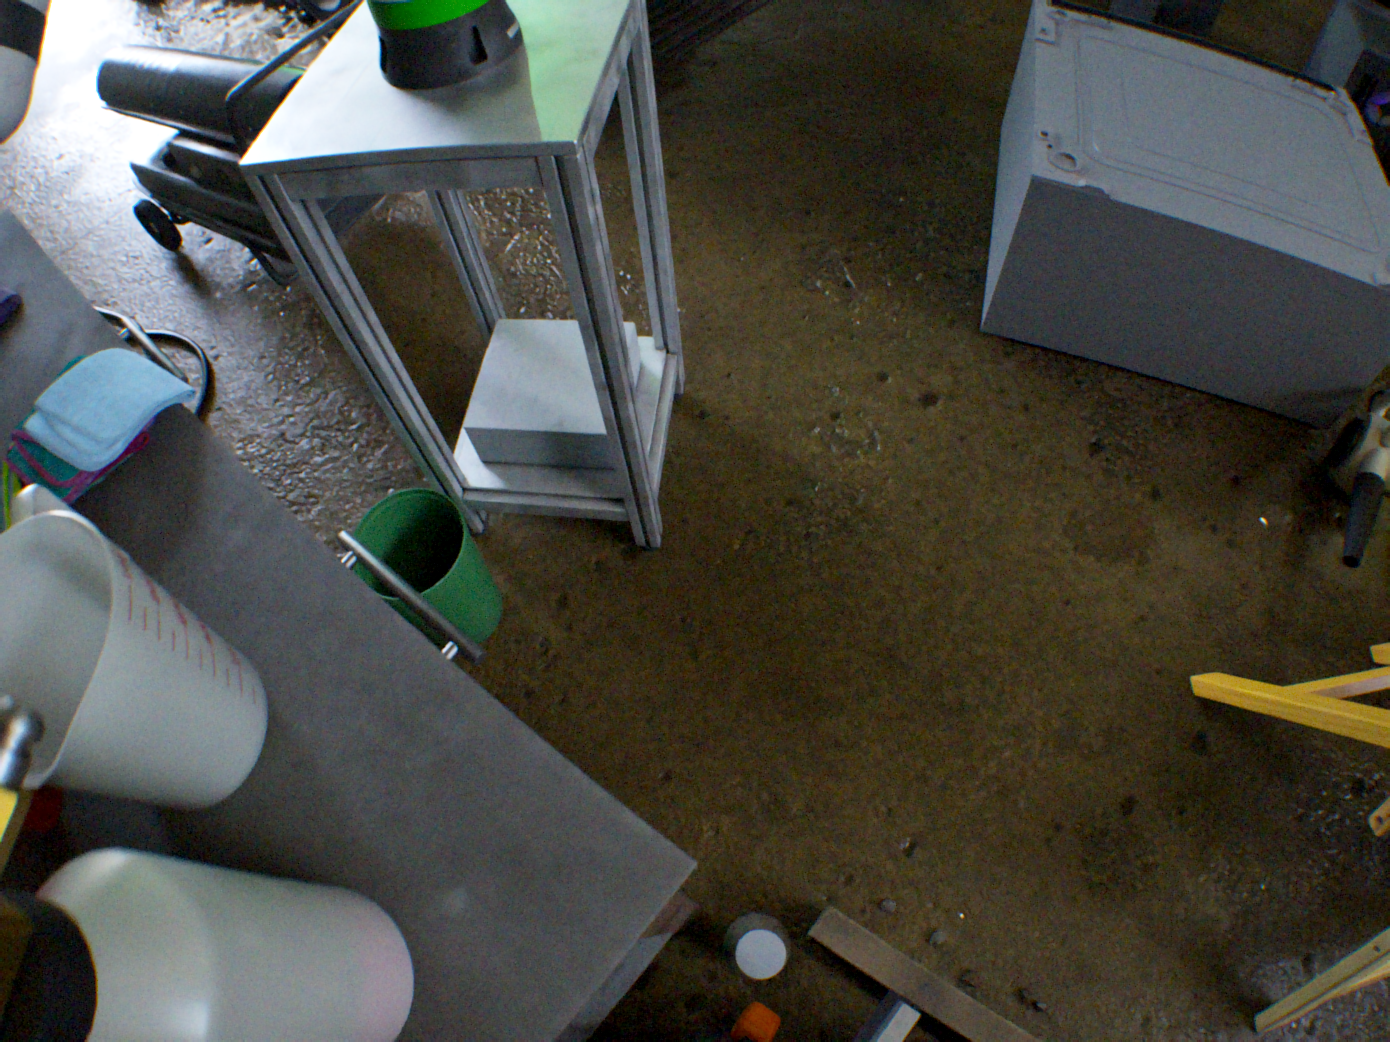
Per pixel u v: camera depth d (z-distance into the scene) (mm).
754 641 1282
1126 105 1301
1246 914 1015
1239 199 1176
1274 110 1317
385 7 632
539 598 1335
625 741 1215
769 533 1371
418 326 1643
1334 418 1370
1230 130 1272
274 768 369
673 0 2285
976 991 1010
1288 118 1305
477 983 320
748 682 1251
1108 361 1490
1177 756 1146
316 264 798
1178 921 1025
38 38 295
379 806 359
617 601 1326
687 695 1247
